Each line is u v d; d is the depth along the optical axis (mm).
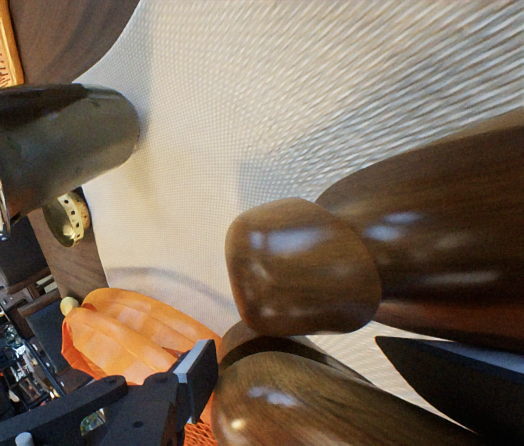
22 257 556
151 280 213
